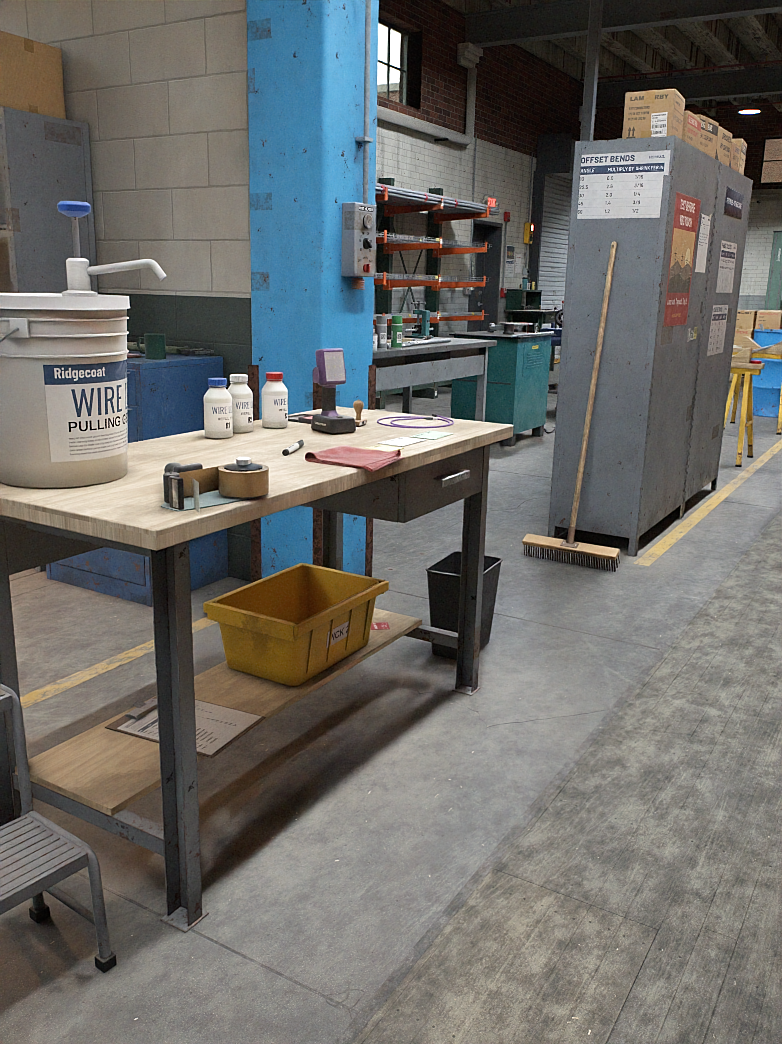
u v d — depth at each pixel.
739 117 17.180
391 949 1.788
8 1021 1.594
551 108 13.939
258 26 3.206
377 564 4.227
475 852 2.099
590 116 7.766
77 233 1.791
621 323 4.238
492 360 7.315
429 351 5.813
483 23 11.188
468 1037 1.583
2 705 1.710
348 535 3.691
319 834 2.154
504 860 2.073
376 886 1.973
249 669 2.534
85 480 1.821
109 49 3.730
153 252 3.837
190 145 3.619
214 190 3.604
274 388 2.557
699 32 12.664
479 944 1.807
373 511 2.374
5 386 1.746
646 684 3.012
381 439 2.456
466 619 2.908
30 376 1.731
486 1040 1.578
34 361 1.722
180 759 1.794
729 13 9.736
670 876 2.030
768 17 11.697
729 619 3.625
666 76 14.206
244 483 1.726
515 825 2.206
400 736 2.628
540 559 4.363
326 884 1.976
